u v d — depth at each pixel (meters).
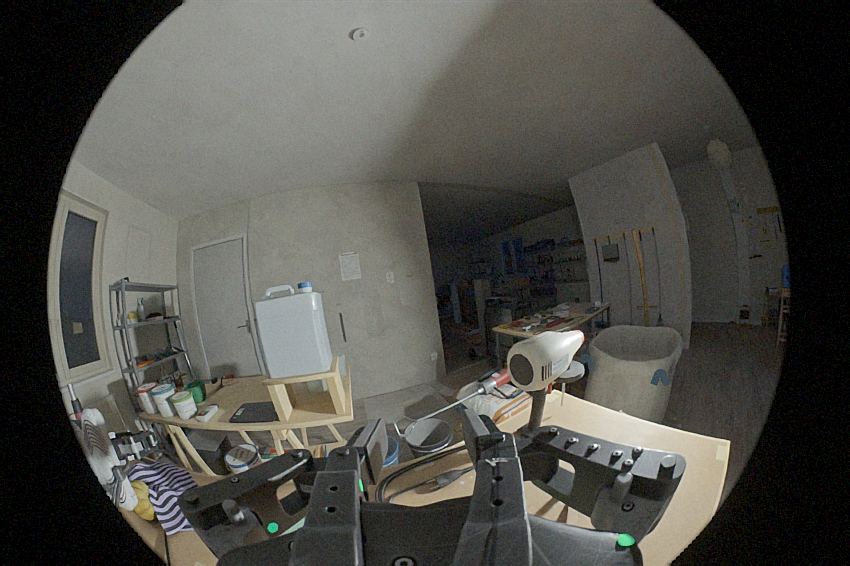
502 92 1.003
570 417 0.376
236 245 1.786
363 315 2.214
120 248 0.496
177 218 1.362
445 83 0.947
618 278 2.007
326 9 0.275
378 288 2.276
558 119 1.203
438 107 1.194
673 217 1.081
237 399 0.667
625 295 1.923
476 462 0.067
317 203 2.065
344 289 2.156
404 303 2.365
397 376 2.312
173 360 1.170
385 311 2.293
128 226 0.568
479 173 2.367
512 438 0.060
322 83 0.777
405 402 2.002
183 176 0.894
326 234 2.101
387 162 1.915
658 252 1.382
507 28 0.443
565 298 3.906
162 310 1.139
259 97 0.677
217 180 1.234
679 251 1.092
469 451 0.083
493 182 2.653
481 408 1.060
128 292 0.629
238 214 1.761
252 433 1.317
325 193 2.094
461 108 1.210
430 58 0.726
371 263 2.257
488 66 0.771
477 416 0.090
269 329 0.560
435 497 0.258
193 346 1.505
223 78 0.388
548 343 0.346
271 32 0.283
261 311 0.553
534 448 0.055
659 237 1.332
